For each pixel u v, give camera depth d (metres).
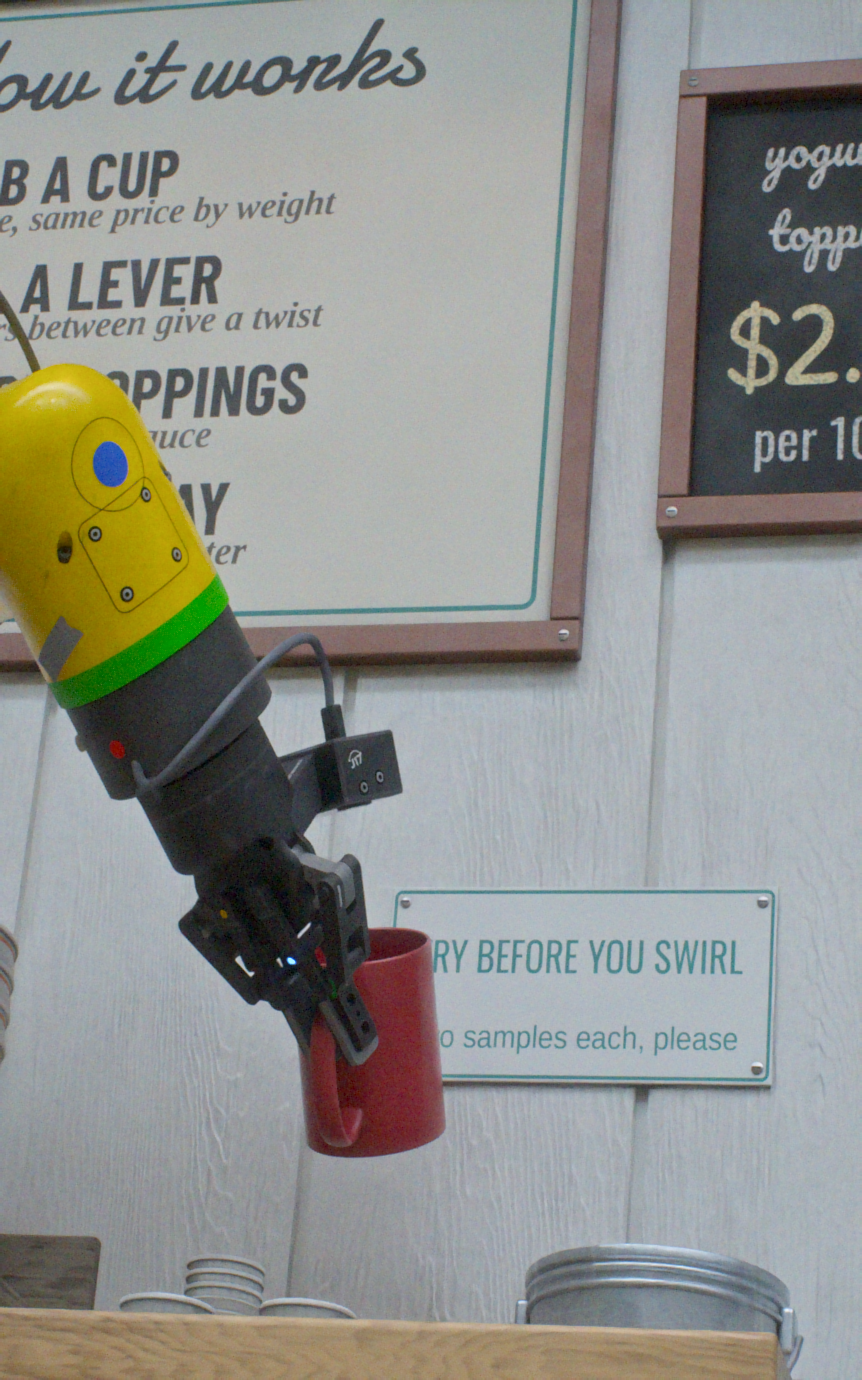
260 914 1.554
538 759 1.818
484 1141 1.731
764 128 1.956
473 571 1.875
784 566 1.833
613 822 1.791
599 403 1.907
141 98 2.078
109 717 1.506
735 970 1.734
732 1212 1.682
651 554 1.856
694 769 1.793
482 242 1.970
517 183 1.982
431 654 1.847
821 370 1.877
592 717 1.822
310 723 1.862
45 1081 1.806
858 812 1.760
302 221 2.008
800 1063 1.708
